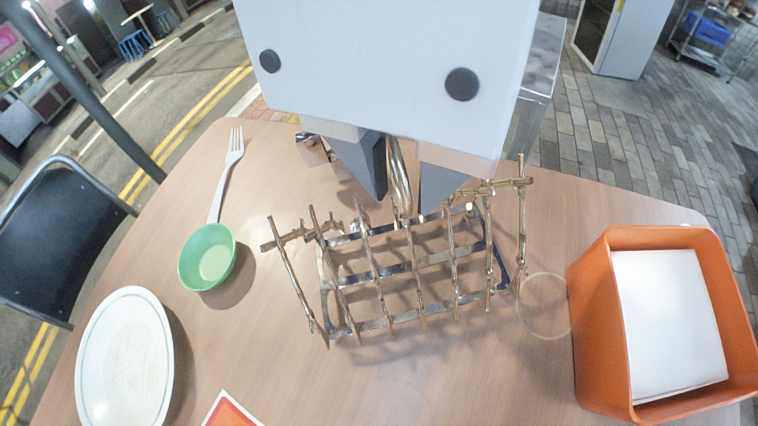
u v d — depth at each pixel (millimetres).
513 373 166
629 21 1175
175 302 230
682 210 207
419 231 246
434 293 212
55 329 928
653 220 210
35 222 344
